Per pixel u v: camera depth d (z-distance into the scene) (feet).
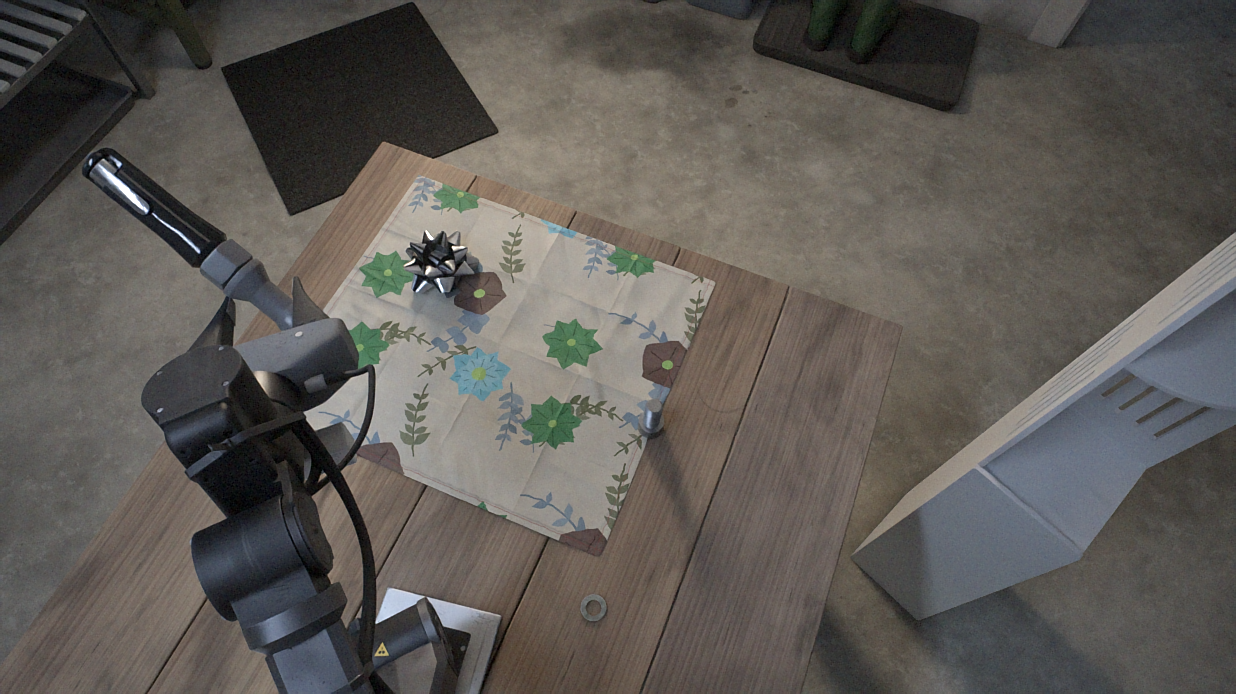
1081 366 3.249
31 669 2.569
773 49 7.376
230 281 2.041
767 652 2.663
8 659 2.581
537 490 2.897
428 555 2.780
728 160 6.892
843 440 3.029
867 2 6.830
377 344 3.158
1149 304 3.030
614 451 2.976
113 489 5.377
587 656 2.640
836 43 7.447
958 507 3.894
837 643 5.053
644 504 2.889
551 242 3.412
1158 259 6.538
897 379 5.946
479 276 3.321
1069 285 6.390
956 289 6.339
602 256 3.387
